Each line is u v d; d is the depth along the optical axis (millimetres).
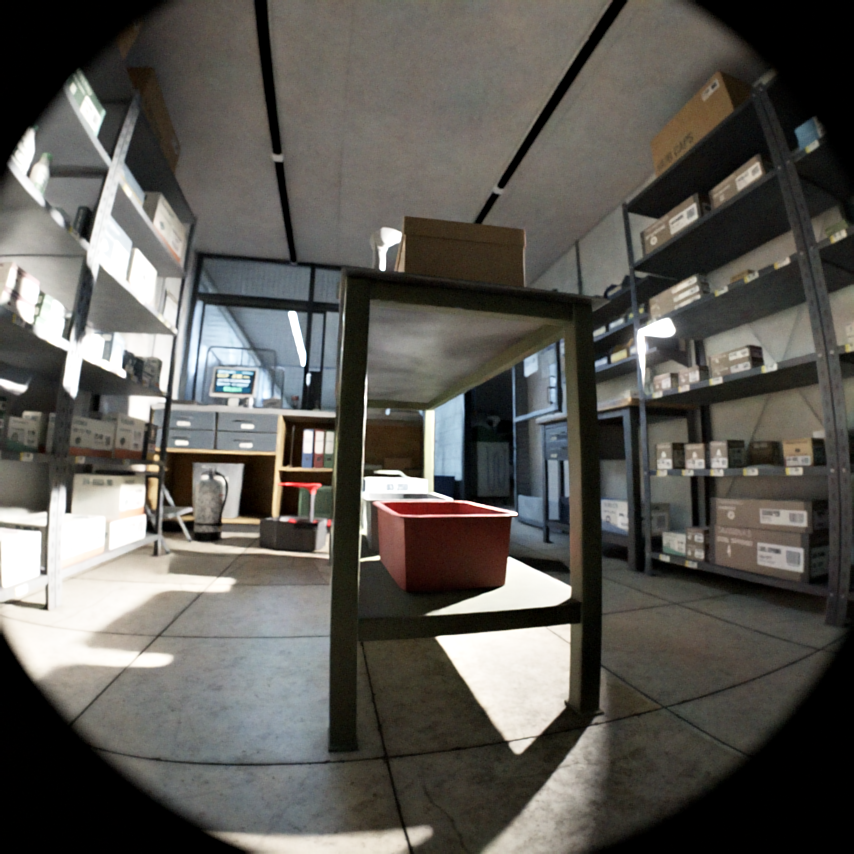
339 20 1698
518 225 3389
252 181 2850
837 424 1163
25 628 979
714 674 925
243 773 596
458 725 779
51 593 1184
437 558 928
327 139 2471
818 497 1571
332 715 701
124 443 1801
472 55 1888
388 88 2097
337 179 2854
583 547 858
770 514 1408
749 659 978
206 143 2451
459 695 900
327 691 900
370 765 649
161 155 1853
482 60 1914
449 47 1847
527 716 808
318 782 596
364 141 2494
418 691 916
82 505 1704
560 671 1010
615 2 1497
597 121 2263
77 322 1332
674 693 858
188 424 3076
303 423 3802
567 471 3584
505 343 1265
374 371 1661
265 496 3635
